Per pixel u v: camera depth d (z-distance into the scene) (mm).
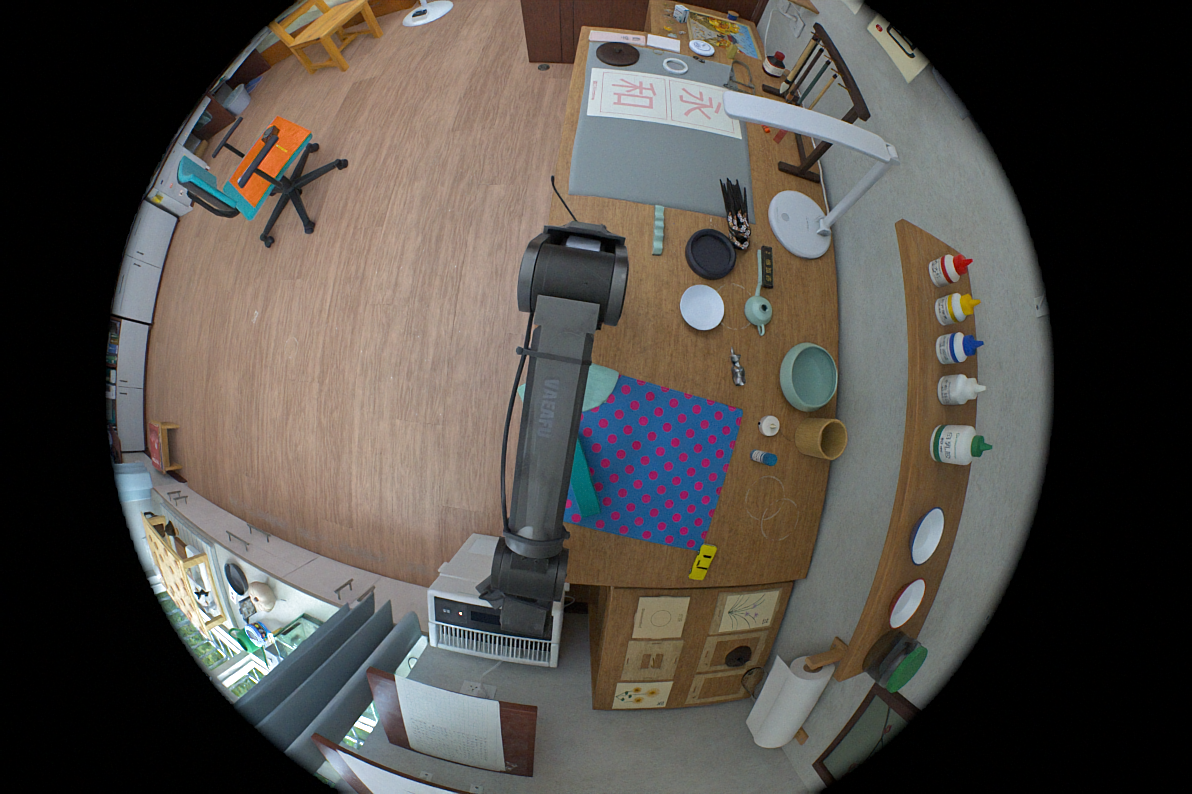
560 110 1555
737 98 437
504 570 376
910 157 441
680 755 583
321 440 1492
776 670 571
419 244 1526
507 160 1543
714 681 773
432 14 1563
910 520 337
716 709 767
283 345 1509
